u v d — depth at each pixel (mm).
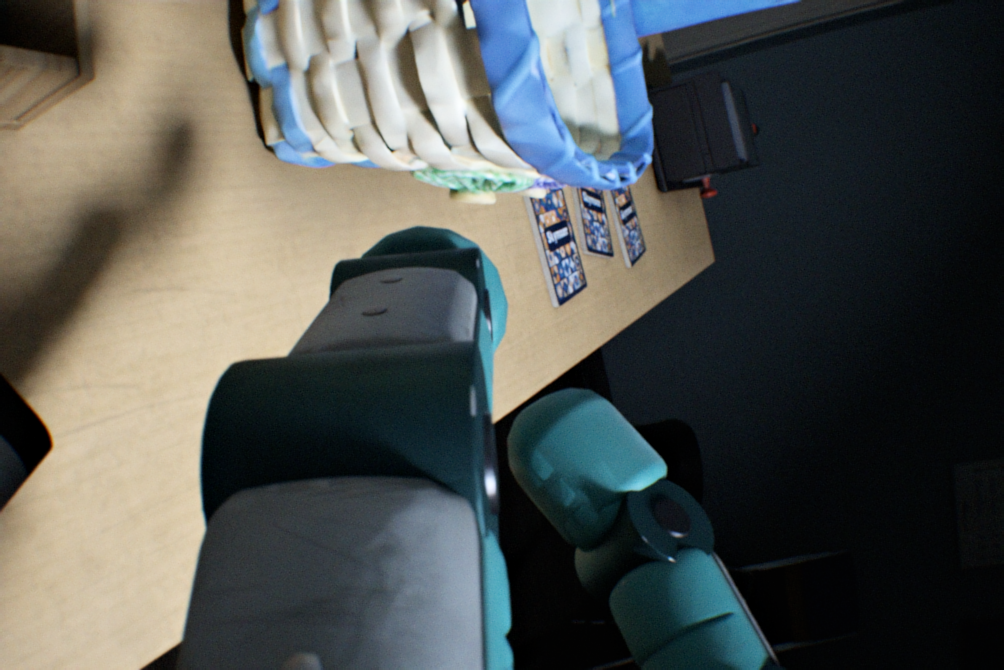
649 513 113
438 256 84
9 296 177
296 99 250
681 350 2759
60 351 189
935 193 2264
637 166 321
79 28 163
